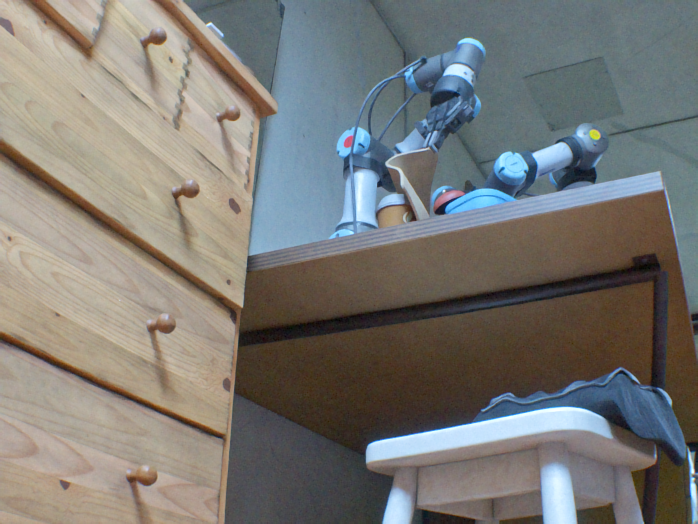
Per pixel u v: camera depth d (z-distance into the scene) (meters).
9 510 0.670
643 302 1.236
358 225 1.527
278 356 1.511
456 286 1.200
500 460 0.920
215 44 1.135
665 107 3.596
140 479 0.814
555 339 1.391
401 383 1.636
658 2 2.977
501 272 1.152
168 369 0.928
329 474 2.092
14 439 0.697
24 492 0.692
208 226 1.045
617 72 3.399
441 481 0.966
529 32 3.213
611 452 0.925
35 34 0.796
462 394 1.698
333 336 1.405
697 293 5.501
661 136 3.810
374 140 1.624
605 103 3.601
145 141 0.951
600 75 3.421
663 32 3.134
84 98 0.858
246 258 1.117
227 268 1.069
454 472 0.958
